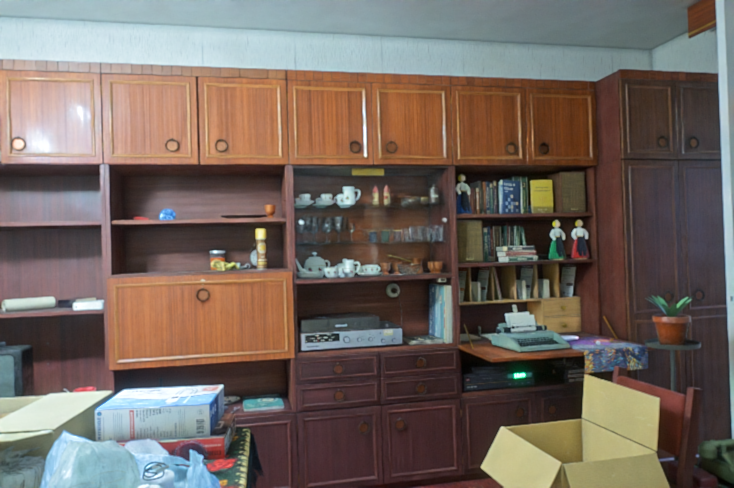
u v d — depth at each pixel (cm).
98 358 318.2
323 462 304.5
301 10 316.3
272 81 302.1
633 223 320.6
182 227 328.7
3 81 275.2
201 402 156.3
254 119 299.9
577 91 339.7
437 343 323.0
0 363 257.7
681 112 328.1
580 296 360.2
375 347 315.8
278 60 343.8
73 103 281.6
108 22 324.1
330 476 305.2
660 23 350.7
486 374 328.6
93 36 322.3
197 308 292.3
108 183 286.2
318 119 306.9
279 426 300.0
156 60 329.2
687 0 318.9
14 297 309.8
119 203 310.4
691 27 325.7
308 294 343.2
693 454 167.4
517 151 331.0
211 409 157.5
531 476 166.5
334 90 309.0
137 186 323.9
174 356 289.5
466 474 325.5
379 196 353.0
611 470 159.9
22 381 258.9
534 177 375.5
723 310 332.1
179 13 315.3
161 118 290.1
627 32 363.8
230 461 150.1
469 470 321.7
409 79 318.1
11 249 309.9
